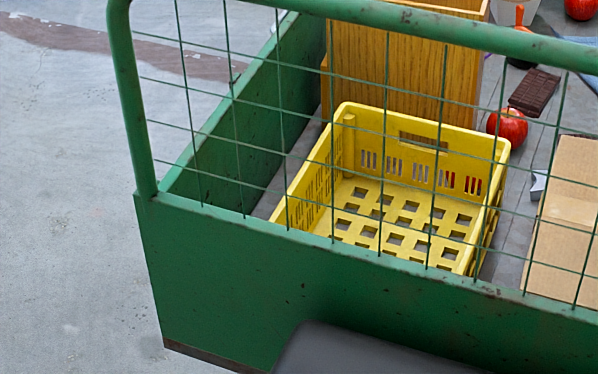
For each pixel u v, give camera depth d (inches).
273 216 56.38
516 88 74.17
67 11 127.98
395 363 45.54
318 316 50.50
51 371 83.68
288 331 52.53
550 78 75.00
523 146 70.22
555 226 49.89
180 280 53.57
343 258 46.59
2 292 90.84
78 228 96.99
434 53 64.04
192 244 50.88
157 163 103.92
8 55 120.86
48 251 94.72
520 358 46.11
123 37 43.03
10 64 119.32
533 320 43.96
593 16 82.91
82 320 87.97
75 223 97.54
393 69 66.04
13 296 90.42
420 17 35.94
